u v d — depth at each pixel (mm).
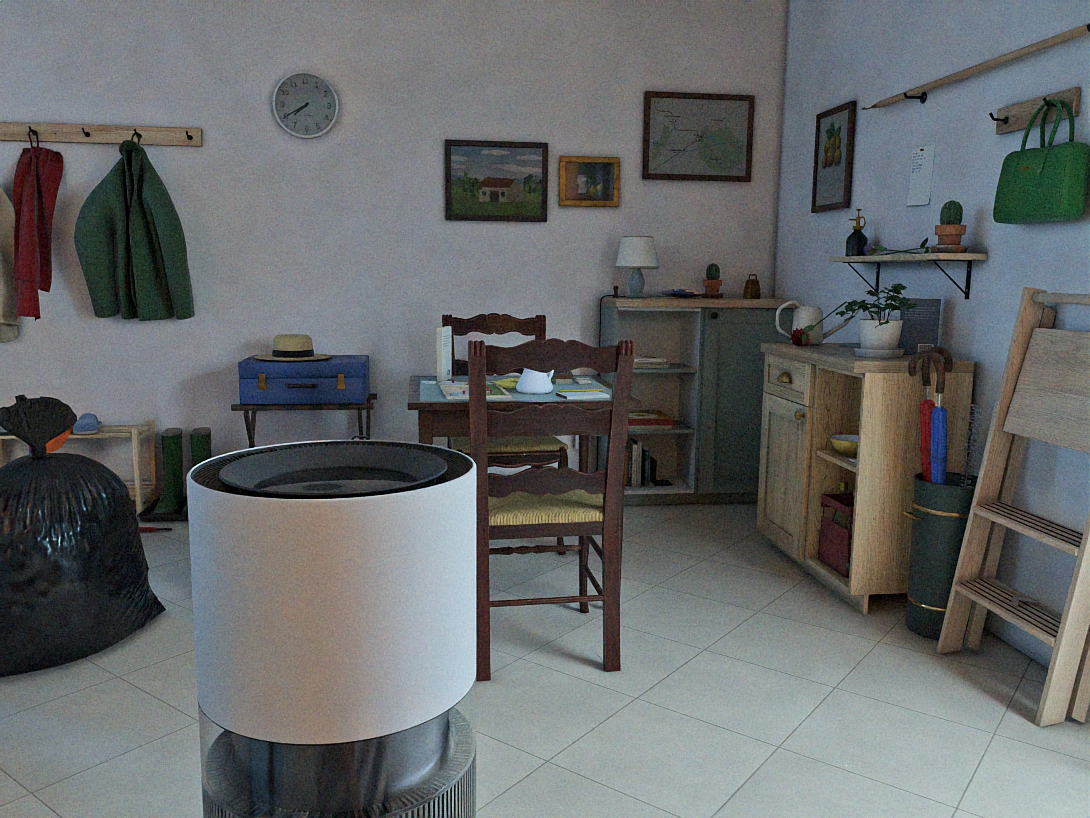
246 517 651
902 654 2683
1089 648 2238
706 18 4359
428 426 2780
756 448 4359
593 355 2389
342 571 653
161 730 2189
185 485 4349
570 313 4488
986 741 2183
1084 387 2321
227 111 4133
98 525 2578
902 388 2894
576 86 4325
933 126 3171
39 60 3997
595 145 4380
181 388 4292
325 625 657
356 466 831
